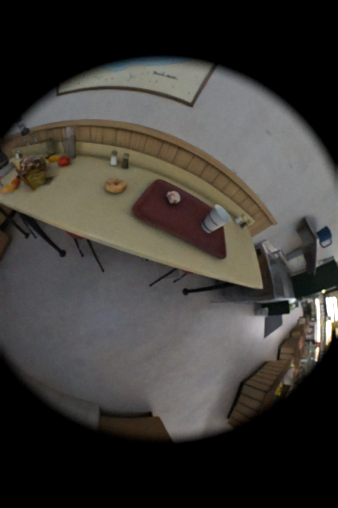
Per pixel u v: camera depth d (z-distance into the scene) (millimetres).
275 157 240
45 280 714
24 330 352
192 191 575
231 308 1400
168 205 417
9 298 376
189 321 1106
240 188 497
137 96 165
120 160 471
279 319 1925
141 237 312
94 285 934
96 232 267
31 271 656
